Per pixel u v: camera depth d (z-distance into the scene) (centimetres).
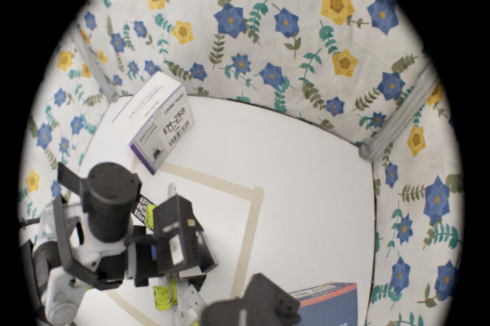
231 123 44.4
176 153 42.5
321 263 34.4
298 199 38.4
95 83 40.2
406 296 19.1
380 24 13.9
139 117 31.2
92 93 40.4
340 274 33.4
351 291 22.9
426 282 14.6
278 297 17.3
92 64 33.3
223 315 10.5
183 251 15.8
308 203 38.1
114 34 27.2
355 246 34.9
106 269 15.0
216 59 35.6
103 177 12.3
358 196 38.2
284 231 36.5
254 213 37.7
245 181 39.8
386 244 29.7
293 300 17.6
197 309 21.6
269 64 33.8
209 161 41.4
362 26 16.6
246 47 31.1
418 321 13.5
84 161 44.6
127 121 31.2
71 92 30.1
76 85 31.3
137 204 36.5
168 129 37.2
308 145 42.3
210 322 9.4
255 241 36.2
